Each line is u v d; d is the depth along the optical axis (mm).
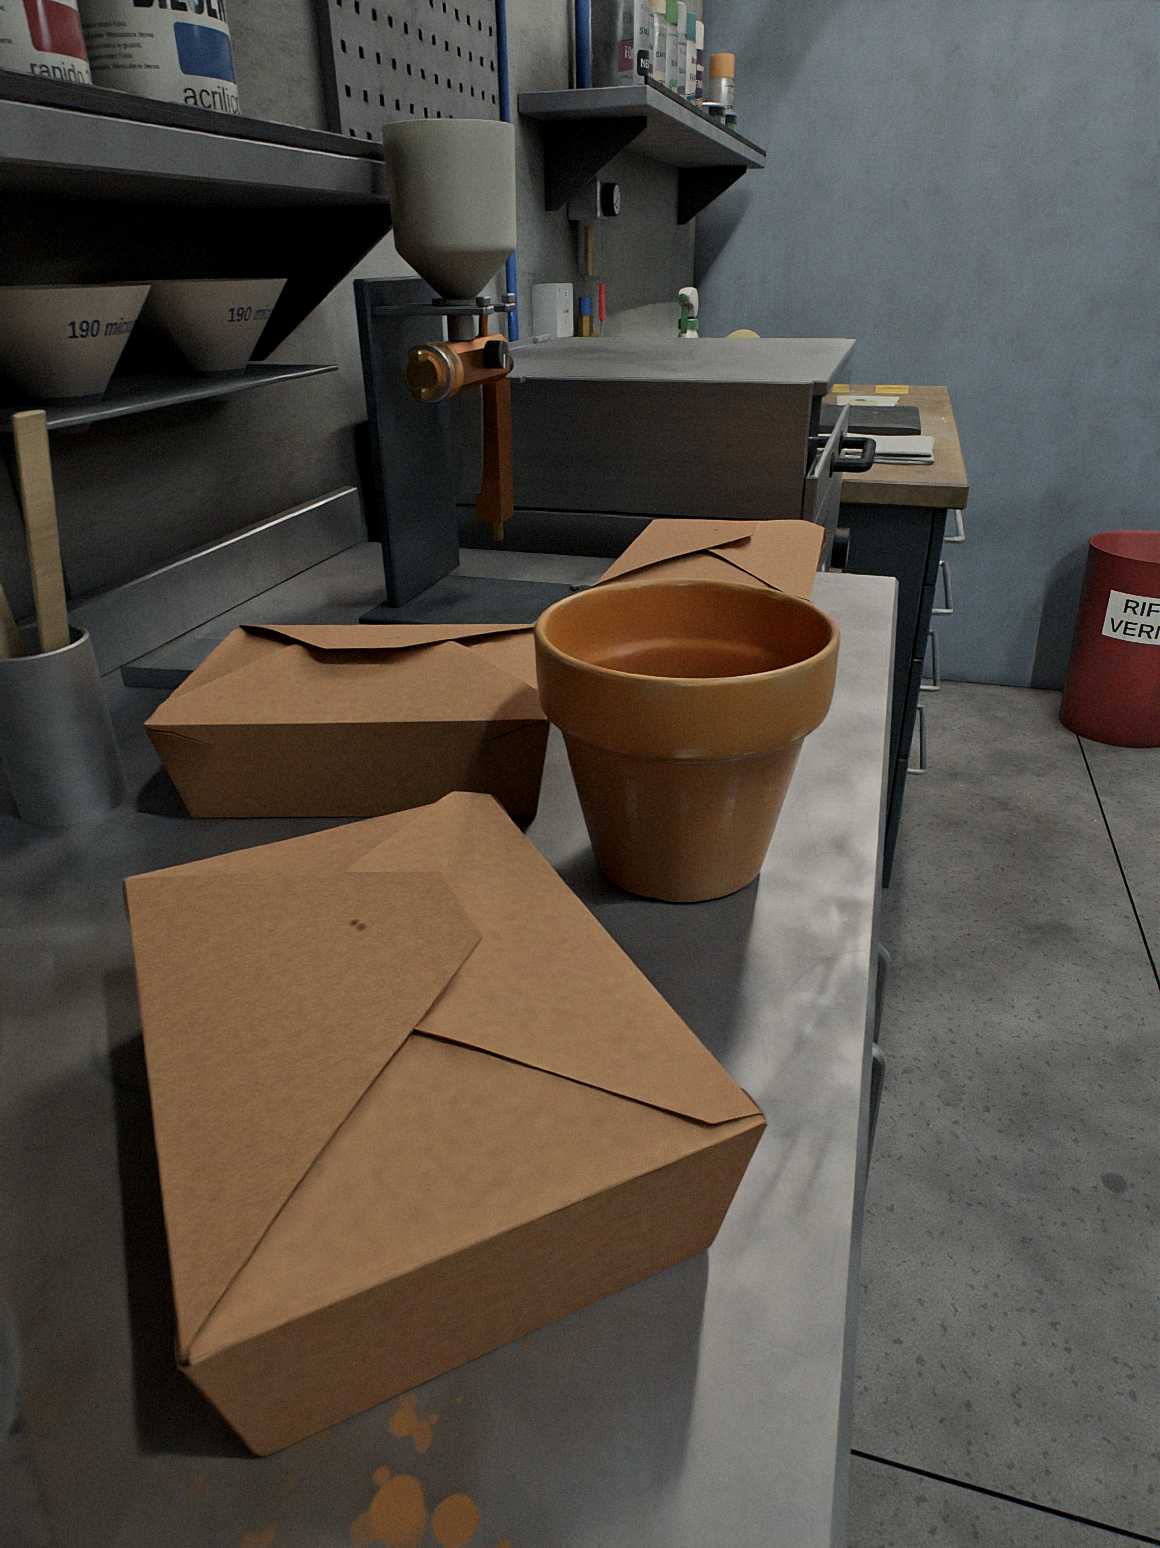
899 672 1701
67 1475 260
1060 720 2814
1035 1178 1435
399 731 529
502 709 531
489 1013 305
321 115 1006
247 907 360
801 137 2575
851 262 2668
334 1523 249
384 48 1075
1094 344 2589
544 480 1087
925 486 1543
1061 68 2362
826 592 922
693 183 2481
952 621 3010
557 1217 258
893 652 789
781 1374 280
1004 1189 1419
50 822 558
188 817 566
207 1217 251
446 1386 279
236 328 733
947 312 2654
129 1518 251
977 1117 1537
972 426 2758
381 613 868
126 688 740
